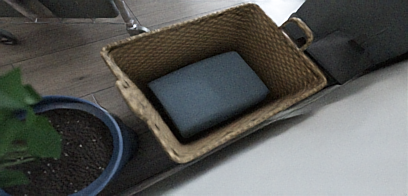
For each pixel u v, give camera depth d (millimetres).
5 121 125
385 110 186
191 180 273
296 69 374
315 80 348
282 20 717
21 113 278
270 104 422
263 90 455
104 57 276
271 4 735
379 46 481
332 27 557
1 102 116
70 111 290
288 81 413
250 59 484
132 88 296
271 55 411
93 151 277
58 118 283
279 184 136
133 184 452
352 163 119
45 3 384
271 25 362
